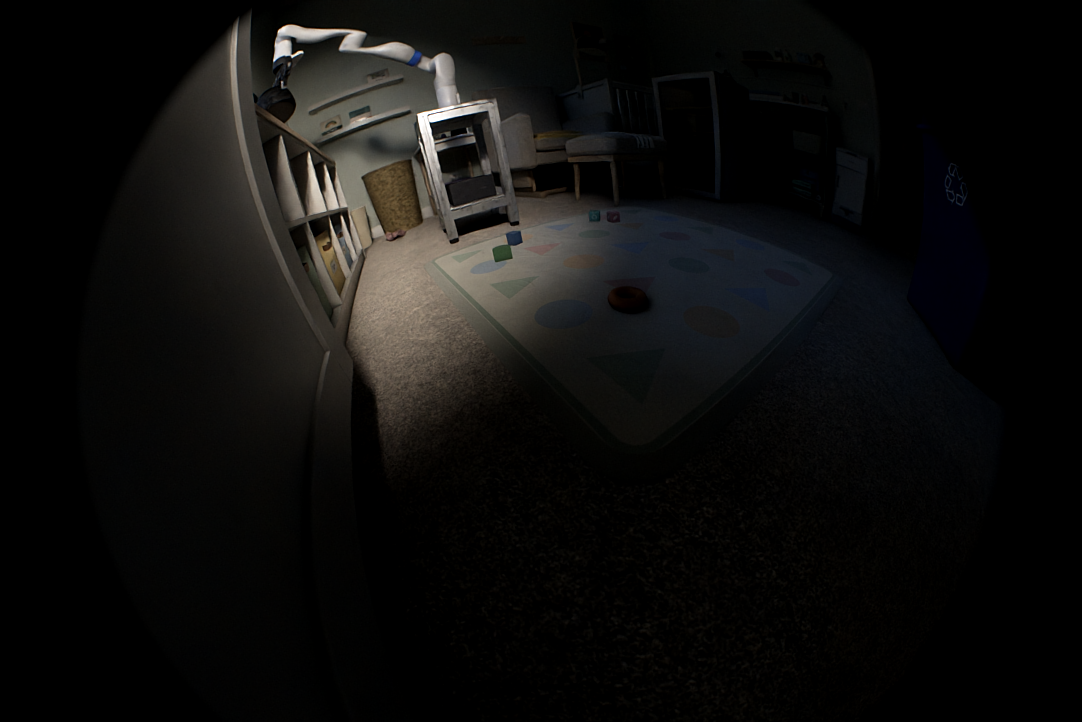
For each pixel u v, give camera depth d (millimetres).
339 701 56
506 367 450
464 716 132
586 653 173
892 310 418
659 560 222
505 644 186
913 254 982
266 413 140
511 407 391
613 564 229
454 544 262
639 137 1070
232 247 123
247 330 139
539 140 1427
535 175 2317
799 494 224
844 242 869
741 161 1215
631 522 255
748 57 923
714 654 144
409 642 186
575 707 136
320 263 576
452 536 269
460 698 146
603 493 283
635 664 157
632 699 133
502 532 268
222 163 89
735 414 317
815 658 96
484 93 1549
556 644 182
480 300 627
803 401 307
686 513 249
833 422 269
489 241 1005
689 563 213
